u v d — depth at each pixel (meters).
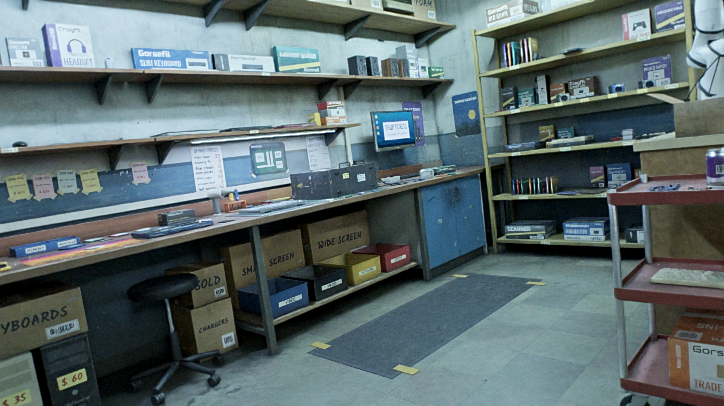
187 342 2.681
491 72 3.907
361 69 3.746
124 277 2.673
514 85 4.218
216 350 2.548
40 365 1.983
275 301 2.717
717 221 1.714
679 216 1.795
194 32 2.998
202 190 3.017
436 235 3.671
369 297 3.393
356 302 3.318
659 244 1.858
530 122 4.175
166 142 2.700
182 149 2.931
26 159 2.347
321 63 3.754
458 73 4.579
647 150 1.826
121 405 2.211
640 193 1.438
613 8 3.579
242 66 3.180
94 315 2.557
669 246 1.835
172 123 2.888
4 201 2.278
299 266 3.309
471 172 3.991
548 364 2.083
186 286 2.270
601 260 3.541
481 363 2.178
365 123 4.099
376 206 3.852
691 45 2.952
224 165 3.135
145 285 2.301
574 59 3.638
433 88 4.591
